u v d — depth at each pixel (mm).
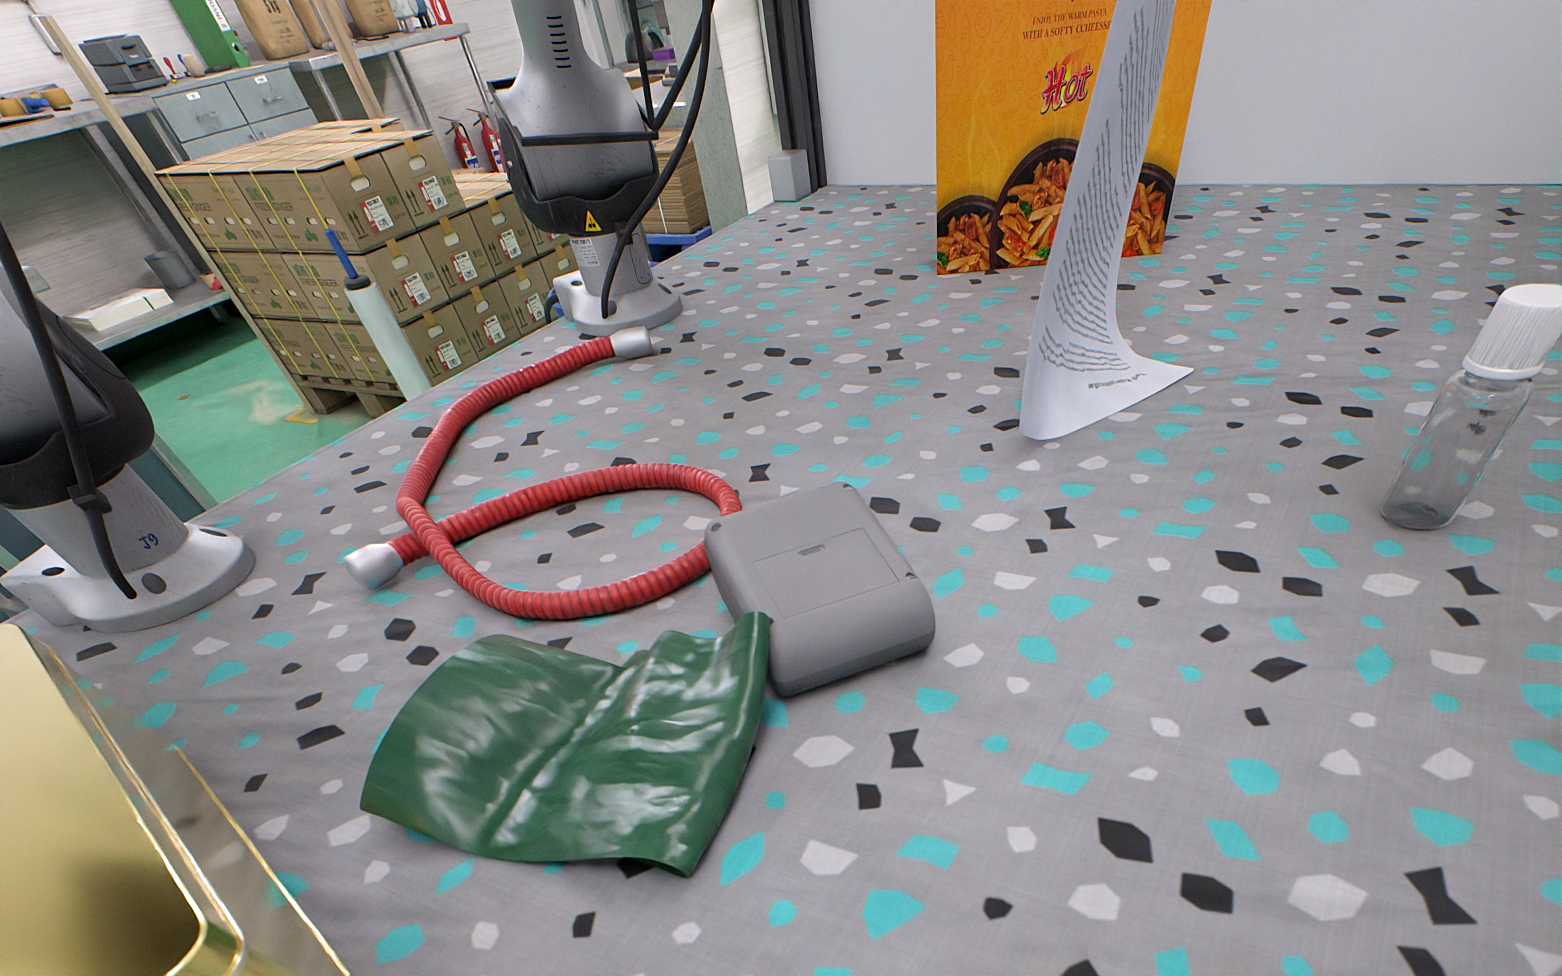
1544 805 243
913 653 321
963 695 302
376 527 438
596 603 350
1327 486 370
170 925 176
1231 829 249
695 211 3732
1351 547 338
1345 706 278
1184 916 231
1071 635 318
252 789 307
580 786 266
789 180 790
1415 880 231
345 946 254
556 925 251
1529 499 347
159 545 387
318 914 264
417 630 368
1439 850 237
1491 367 286
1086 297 439
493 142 5003
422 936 253
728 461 447
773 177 794
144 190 3699
